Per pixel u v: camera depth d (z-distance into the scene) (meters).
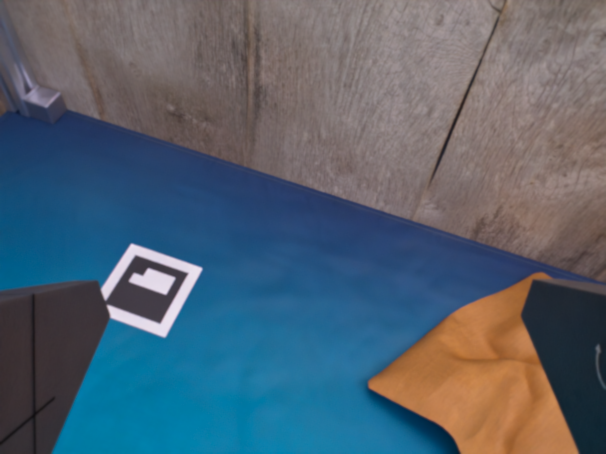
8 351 0.078
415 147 0.463
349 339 0.456
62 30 0.502
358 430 0.411
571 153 0.413
